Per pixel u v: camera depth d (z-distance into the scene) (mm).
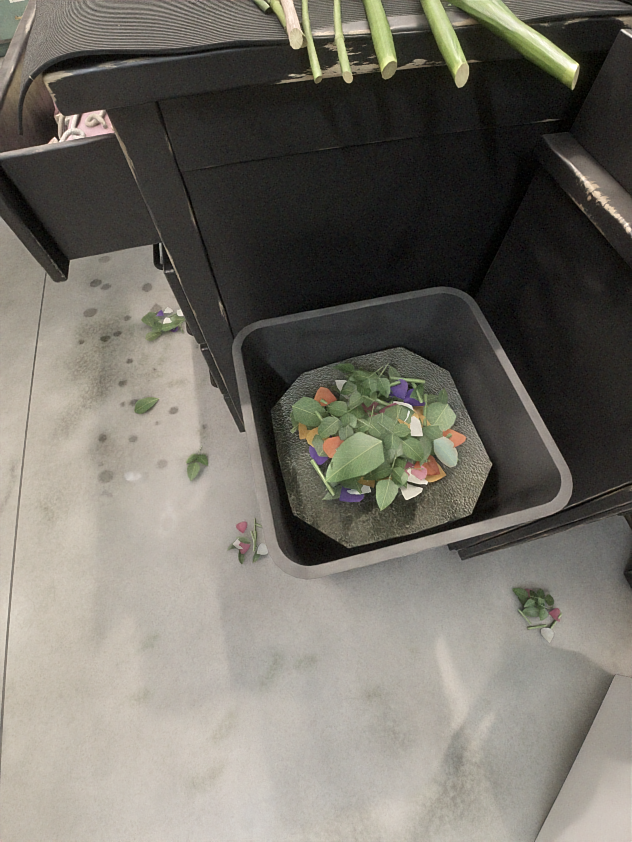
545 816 711
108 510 996
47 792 734
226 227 442
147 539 962
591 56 358
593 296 371
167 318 1271
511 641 851
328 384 543
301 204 439
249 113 340
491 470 515
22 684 820
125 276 1379
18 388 1169
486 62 345
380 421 471
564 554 934
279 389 607
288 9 246
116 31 267
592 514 438
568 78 226
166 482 1029
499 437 483
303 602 894
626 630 855
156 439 1086
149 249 1441
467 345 513
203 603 895
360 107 357
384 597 897
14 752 763
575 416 430
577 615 872
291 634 864
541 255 426
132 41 261
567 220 380
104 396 1152
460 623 870
